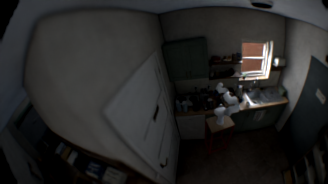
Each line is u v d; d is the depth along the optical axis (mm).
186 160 2063
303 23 522
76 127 441
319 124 460
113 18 550
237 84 2096
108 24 514
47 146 1864
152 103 1170
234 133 2271
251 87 2069
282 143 1506
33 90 385
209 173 1705
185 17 1527
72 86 322
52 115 492
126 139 622
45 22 141
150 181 932
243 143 1986
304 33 606
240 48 1660
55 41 217
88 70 407
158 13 1479
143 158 778
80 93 361
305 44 681
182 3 994
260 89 1940
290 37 1042
